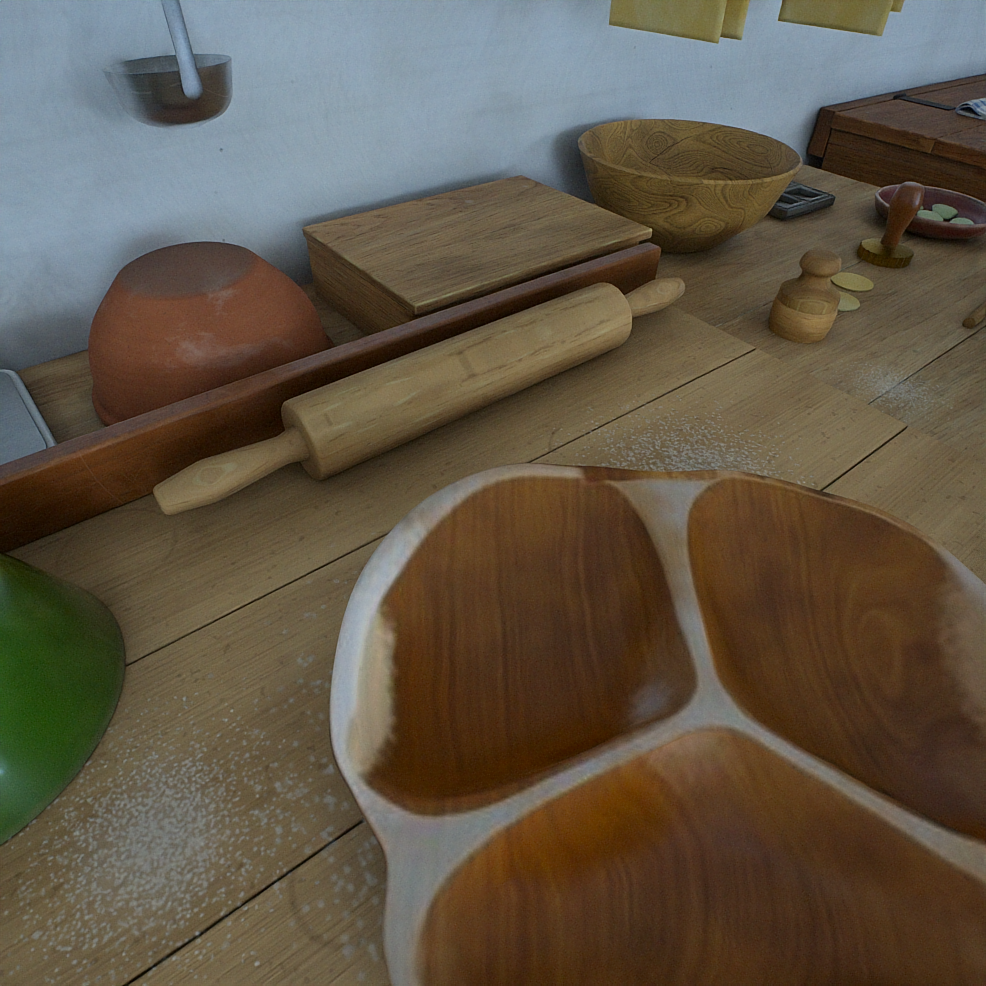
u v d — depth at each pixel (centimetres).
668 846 23.8
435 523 31.3
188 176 56.1
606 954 21.3
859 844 21.9
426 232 60.9
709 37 53.9
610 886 22.8
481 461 44.2
